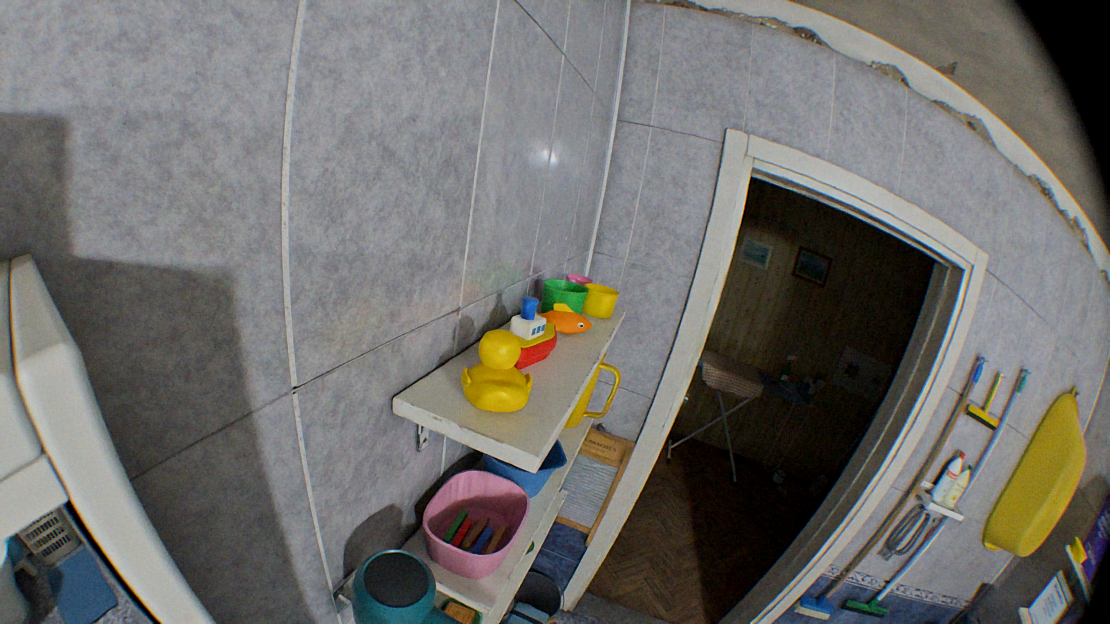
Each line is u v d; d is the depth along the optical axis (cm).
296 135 20.4
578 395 45.6
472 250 46.2
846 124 59.3
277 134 19.1
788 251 223.6
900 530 77.8
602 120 82.2
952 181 43.4
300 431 30.0
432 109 30.3
